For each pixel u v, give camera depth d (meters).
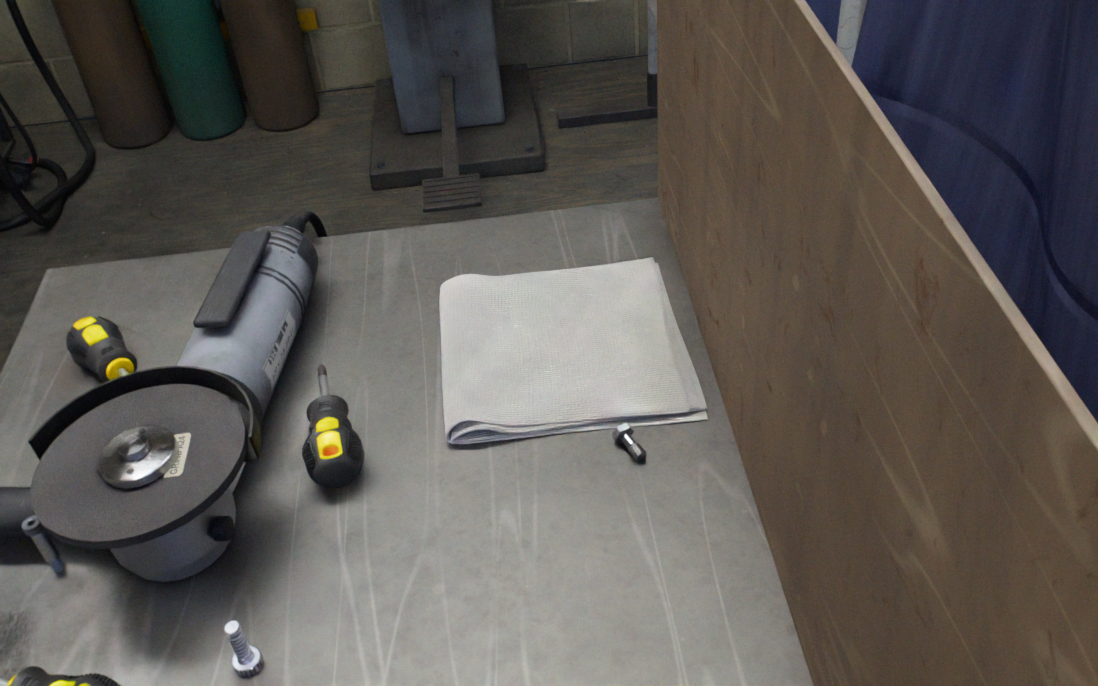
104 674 0.556
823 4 2.643
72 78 2.856
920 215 0.316
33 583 0.605
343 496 0.637
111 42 2.593
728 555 0.584
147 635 0.572
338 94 2.933
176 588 0.595
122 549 0.570
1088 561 0.241
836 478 0.437
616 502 0.618
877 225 0.353
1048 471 0.255
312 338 0.752
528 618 0.562
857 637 0.434
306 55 2.749
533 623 0.560
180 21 2.569
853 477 0.414
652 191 2.450
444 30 2.460
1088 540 0.240
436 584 0.583
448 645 0.554
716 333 0.668
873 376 0.376
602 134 2.662
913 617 0.363
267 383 0.669
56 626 0.581
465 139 2.595
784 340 0.497
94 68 2.624
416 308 0.769
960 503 0.311
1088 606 0.244
